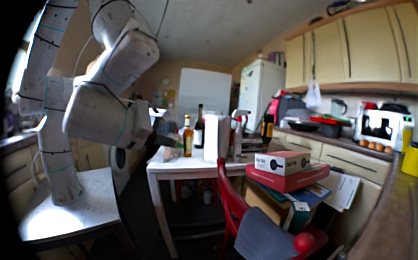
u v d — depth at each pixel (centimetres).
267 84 159.9
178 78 351.9
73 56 53.2
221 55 314.2
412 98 45.1
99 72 14.5
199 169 58.3
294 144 107.2
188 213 115.4
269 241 21.8
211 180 152.3
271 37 205.1
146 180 158.4
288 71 147.6
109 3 9.2
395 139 48.4
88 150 62.0
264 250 22.3
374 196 47.1
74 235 12.1
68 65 50.7
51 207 11.7
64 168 18.9
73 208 17.9
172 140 32.6
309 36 109.4
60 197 15.1
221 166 52.9
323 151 84.3
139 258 28.0
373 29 46.6
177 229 92.3
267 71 155.7
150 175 50.1
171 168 53.3
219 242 83.6
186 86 213.5
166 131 343.2
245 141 89.0
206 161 66.3
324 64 100.6
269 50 225.8
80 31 46.7
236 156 67.5
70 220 13.9
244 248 27.6
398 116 45.5
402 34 26.4
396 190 10.9
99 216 21.4
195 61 357.7
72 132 11.4
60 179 16.9
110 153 97.4
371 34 50.1
